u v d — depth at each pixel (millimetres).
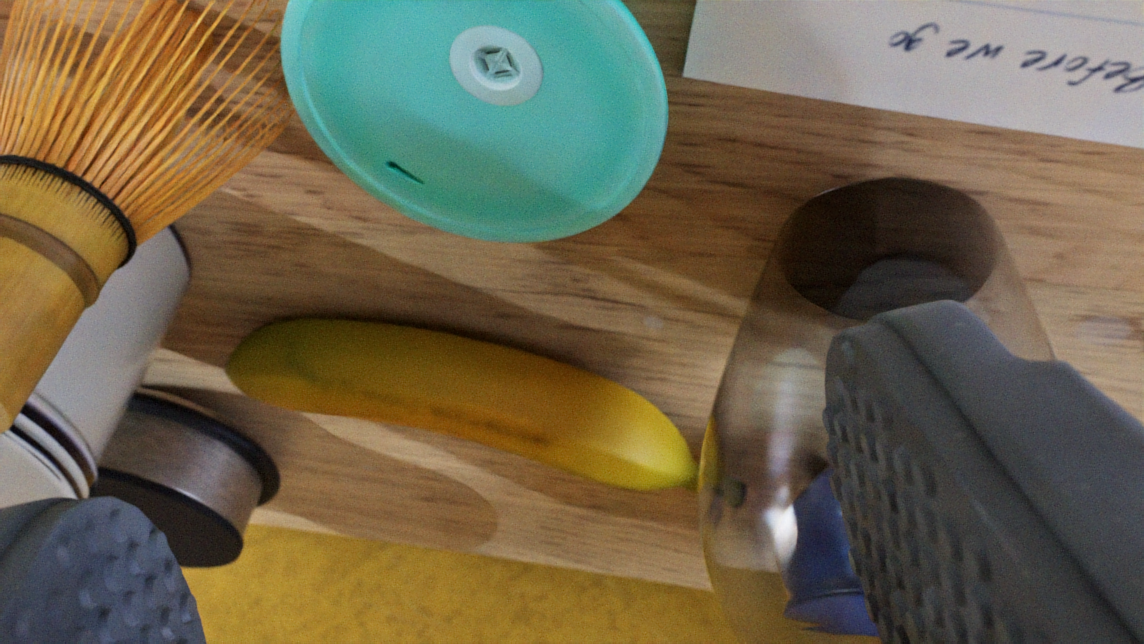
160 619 105
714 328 320
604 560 457
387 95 245
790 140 259
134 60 228
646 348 335
